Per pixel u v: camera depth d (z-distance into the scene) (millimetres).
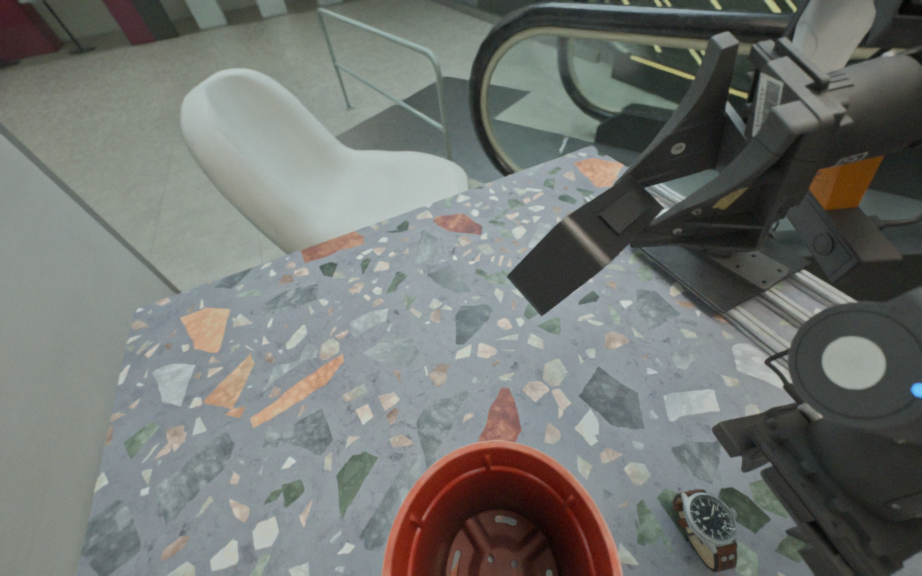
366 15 5880
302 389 520
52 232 675
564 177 828
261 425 489
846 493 205
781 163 194
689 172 295
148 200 2499
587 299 587
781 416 236
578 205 754
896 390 143
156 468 462
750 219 231
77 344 628
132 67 4916
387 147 2724
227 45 5302
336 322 598
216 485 442
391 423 476
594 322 556
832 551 198
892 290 1185
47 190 705
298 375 537
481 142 1922
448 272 654
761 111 212
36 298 589
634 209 251
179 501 434
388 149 2701
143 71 4734
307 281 669
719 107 251
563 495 296
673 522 380
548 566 362
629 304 573
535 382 498
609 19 1225
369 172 1317
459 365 525
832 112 174
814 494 206
